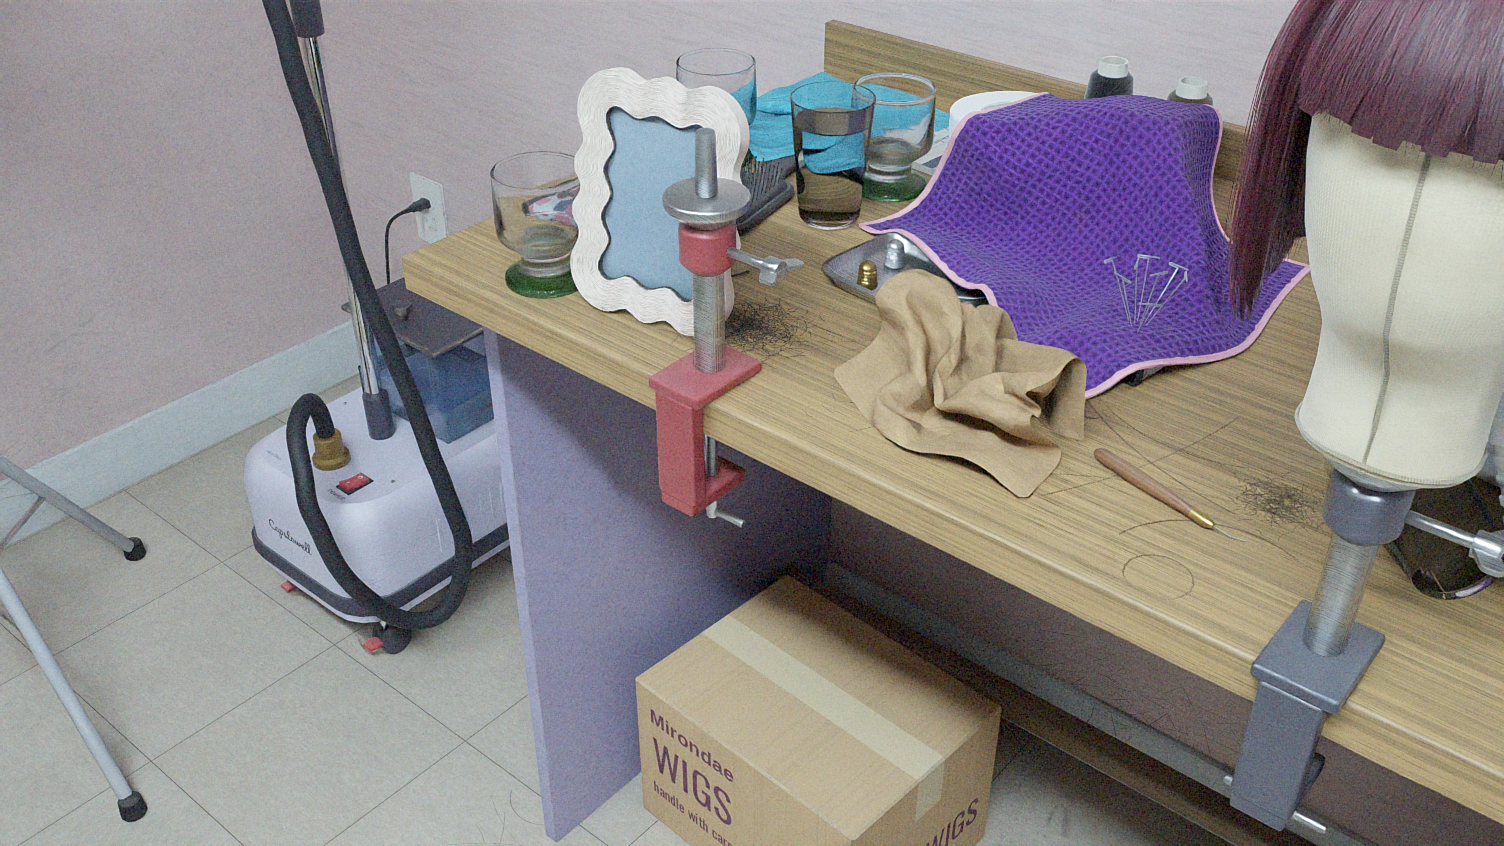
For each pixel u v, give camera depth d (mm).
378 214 2551
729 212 1014
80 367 2334
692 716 1687
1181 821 1858
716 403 1093
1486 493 997
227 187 2426
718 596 1916
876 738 1658
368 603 1947
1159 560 935
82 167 2213
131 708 2024
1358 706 824
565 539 1604
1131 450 1041
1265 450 1041
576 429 1547
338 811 1868
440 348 1981
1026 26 1523
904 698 1712
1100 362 1114
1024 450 1035
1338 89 611
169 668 2092
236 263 2495
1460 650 863
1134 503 987
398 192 2476
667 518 1750
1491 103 571
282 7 1656
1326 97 621
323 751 1956
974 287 1201
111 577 2265
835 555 2123
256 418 2633
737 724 1676
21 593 2232
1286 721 840
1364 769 1657
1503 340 656
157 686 2061
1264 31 1357
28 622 1799
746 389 1109
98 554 2313
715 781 1702
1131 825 1852
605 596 1707
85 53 2151
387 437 2083
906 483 1006
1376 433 731
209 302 2481
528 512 1535
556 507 1570
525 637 1634
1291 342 1172
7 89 2081
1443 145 585
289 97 2456
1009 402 1026
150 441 2473
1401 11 589
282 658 2110
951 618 2015
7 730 1988
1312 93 620
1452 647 866
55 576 2266
